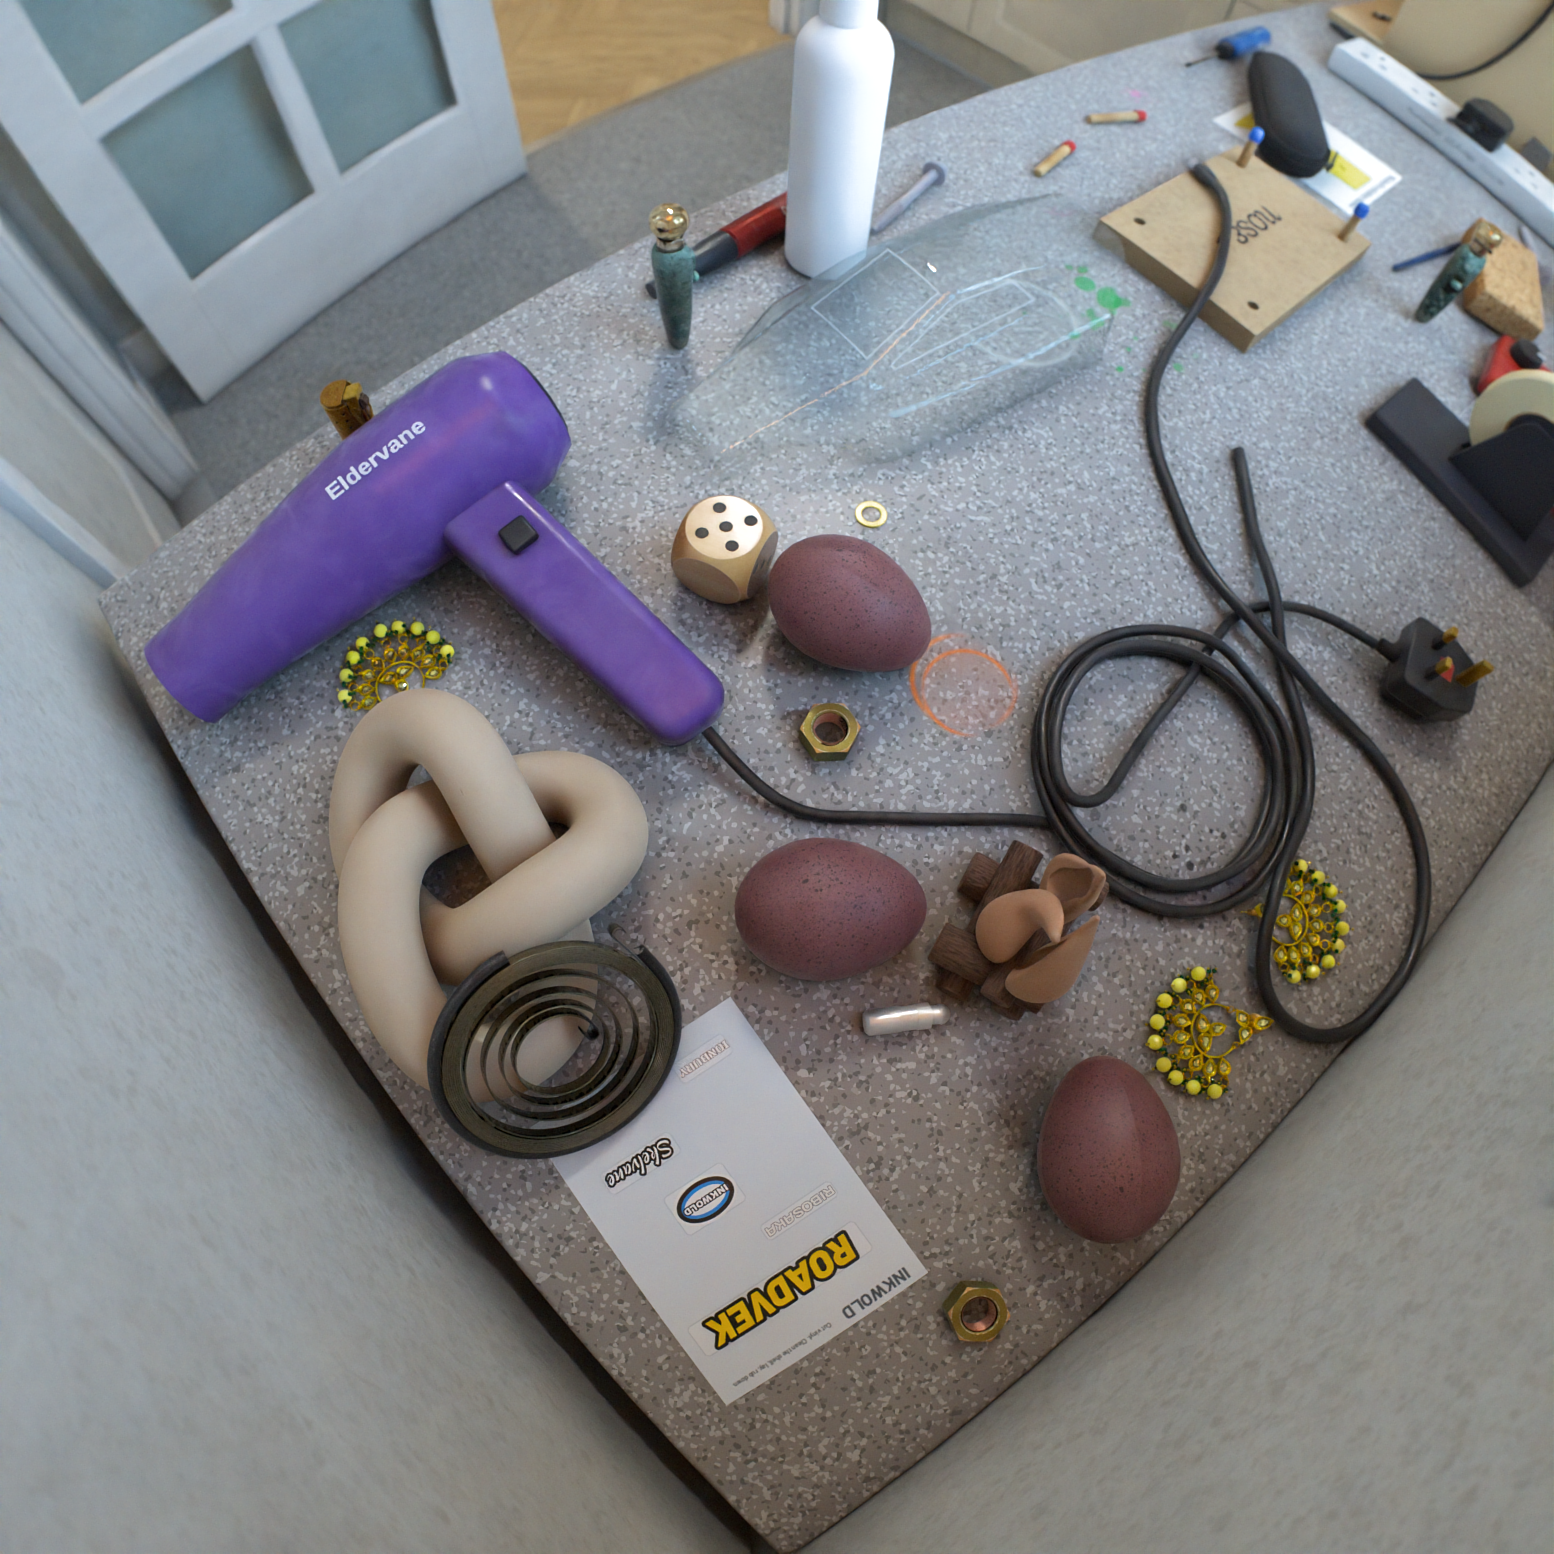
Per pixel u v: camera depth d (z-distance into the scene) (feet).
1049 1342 1.141
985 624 1.413
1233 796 1.346
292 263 4.791
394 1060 1.061
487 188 5.485
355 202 4.785
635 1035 1.172
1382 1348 0.672
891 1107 1.227
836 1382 1.129
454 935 1.076
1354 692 1.398
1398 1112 0.989
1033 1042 1.251
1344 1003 1.263
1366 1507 0.523
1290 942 1.288
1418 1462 0.522
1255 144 1.619
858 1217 1.187
